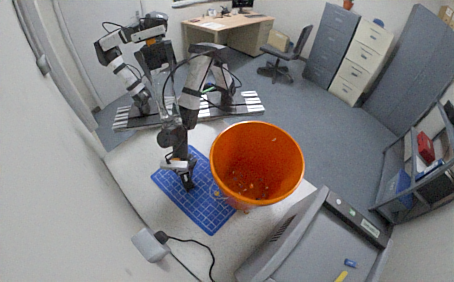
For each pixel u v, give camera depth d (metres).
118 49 0.607
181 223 0.589
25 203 0.102
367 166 1.576
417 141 1.027
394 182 1.152
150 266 0.300
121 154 0.752
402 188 1.017
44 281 0.057
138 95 0.711
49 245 0.099
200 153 0.771
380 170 1.539
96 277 0.129
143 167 0.719
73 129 0.541
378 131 1.921
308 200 0.458
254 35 2.440
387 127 1.968
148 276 0.249
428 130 1.179
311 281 0.299
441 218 0.491
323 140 1.779
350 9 1.477
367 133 1.883
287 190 0.438
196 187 0.676
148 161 0.738
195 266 0.495
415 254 0.550
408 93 1.421
